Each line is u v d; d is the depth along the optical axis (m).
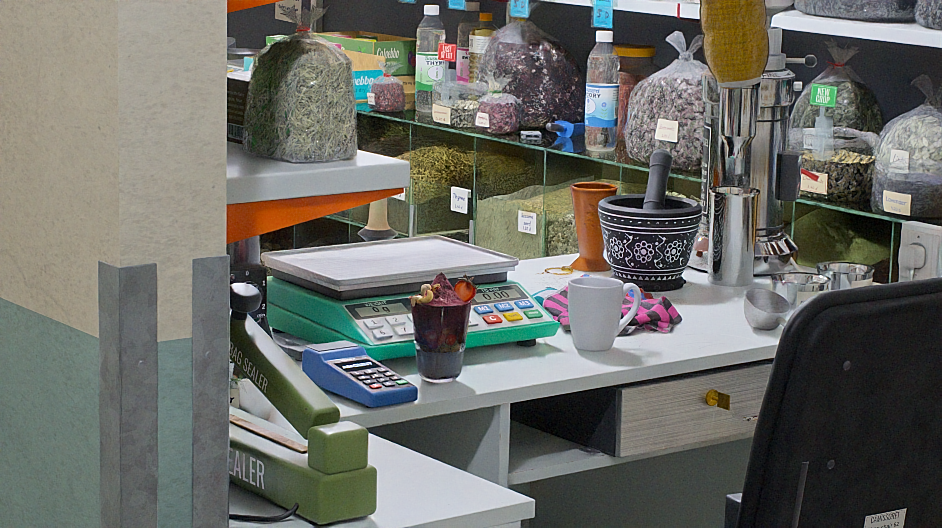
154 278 2.158
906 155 4.583
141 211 2.140
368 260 3.393
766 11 3.848
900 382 2.726
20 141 2.285
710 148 3.937
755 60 3.760
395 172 2.443
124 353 2.151
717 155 3.924
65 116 2.197
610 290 3.297
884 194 4.399
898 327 2.693
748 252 3.827
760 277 3.918
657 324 3.475
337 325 3.216
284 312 3.332
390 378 3.006
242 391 2.850
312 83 2.403
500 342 3.292
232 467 2.586
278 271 3.377
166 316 2.177
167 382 2.190
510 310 3.327
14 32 2.271
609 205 3.761
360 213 5.900
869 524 2.777
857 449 2.722
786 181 3.935
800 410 2.648
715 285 3.839
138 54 2.109
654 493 3.803
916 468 2.794
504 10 5.995
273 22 6.943
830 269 3.728
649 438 3.273
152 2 2.109
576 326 3.320
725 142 3.813
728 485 3.650
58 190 2.225
